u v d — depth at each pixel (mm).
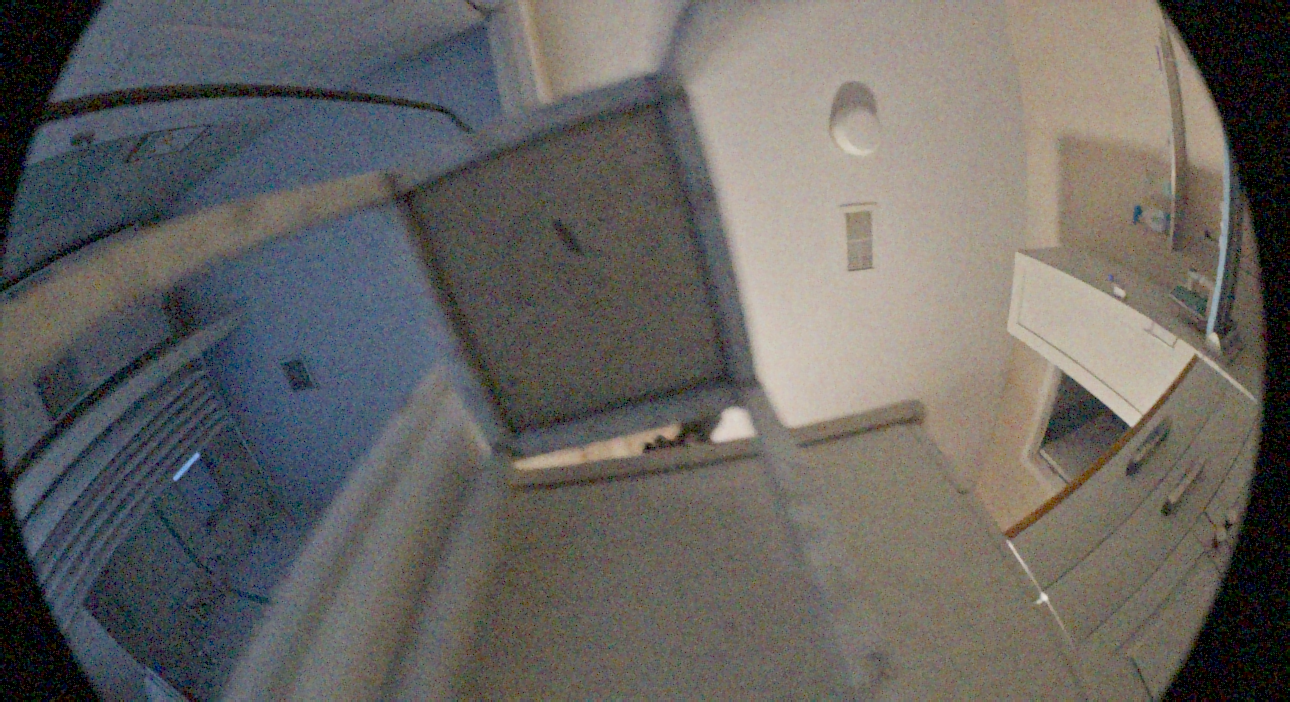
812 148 1772
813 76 1621
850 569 241
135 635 967
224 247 175
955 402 2380
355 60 1065
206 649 1374
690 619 354
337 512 393
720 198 387
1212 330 449
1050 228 1650
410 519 381
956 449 2557
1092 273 1130
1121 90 783
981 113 1604
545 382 503
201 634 1468
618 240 433
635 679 306
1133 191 950
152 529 1477
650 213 421
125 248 104
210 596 1775
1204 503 219
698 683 293
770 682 278
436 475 442
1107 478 440
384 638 273
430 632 280
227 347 2201
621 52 1603
